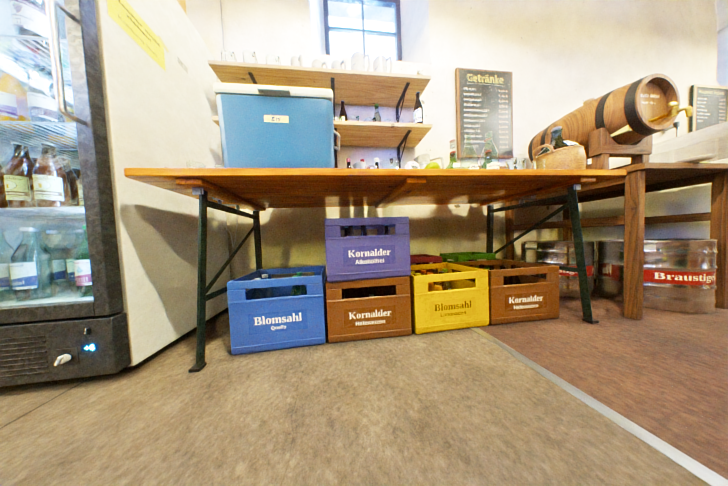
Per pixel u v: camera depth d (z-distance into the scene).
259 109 0.608
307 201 1.014
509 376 0.527
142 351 0.637
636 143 1.009
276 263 1.255
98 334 0.553
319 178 0.651
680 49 1.622
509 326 0.808
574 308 0.962
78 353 0.548
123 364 0.582
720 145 1.183
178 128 0.834
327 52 1.586
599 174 0.759
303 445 0.372
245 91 0.601
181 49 0.874
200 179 0.596
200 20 1.150
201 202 0.628
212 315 0.998
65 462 0.361
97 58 0.554
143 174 0.553
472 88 1.360
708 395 0.441
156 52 0.743
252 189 0.746
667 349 0.612
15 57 0.669
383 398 0.473
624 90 0.919
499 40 1.407
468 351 0.648
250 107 0.604
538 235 1.505
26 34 0.529
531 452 0.343
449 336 0.749
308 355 0.665
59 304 0.540
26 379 0.534
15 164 0.593
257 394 0.503
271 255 1.249
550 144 0.946
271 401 0.479
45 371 0.538
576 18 1.484
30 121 0.589
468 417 0.414
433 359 0.614
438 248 1.399
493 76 1.378
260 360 0.649
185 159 0.865
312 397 0.485
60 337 0.541
